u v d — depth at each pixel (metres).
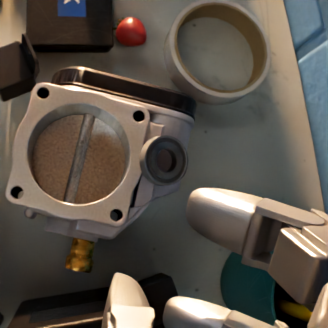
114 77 0.286
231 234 0.182
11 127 0.339
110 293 0.153
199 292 0.354
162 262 0.351
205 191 0.193
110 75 0.286
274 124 0.389
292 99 0.396
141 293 0.159
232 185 0.372
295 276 0.156
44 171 0.291
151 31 0.375
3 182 0.333
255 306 0.293
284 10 0.408
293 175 0.386
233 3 0.369
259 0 0.403
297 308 0.268
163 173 0.274
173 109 0.289
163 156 0.285
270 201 0.185
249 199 0.186
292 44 0.404
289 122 0.392
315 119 0.394
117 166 0.300
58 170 0.293
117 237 0.346
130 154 0.277
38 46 0.337
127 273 0.344
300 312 0.262
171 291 0.310
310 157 0.392
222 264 0.361
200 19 0.387
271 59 0.397
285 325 0.199
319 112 0.387
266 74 0.367
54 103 0.272
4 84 0.303
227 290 0.341
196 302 0.209
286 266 0.162
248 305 0.305
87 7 0.348
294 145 0.390
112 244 0.345
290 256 0.160
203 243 0.360
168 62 0.363
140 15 0.375
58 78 0.290
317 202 0.388
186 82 0.353
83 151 0.295
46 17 0.339
